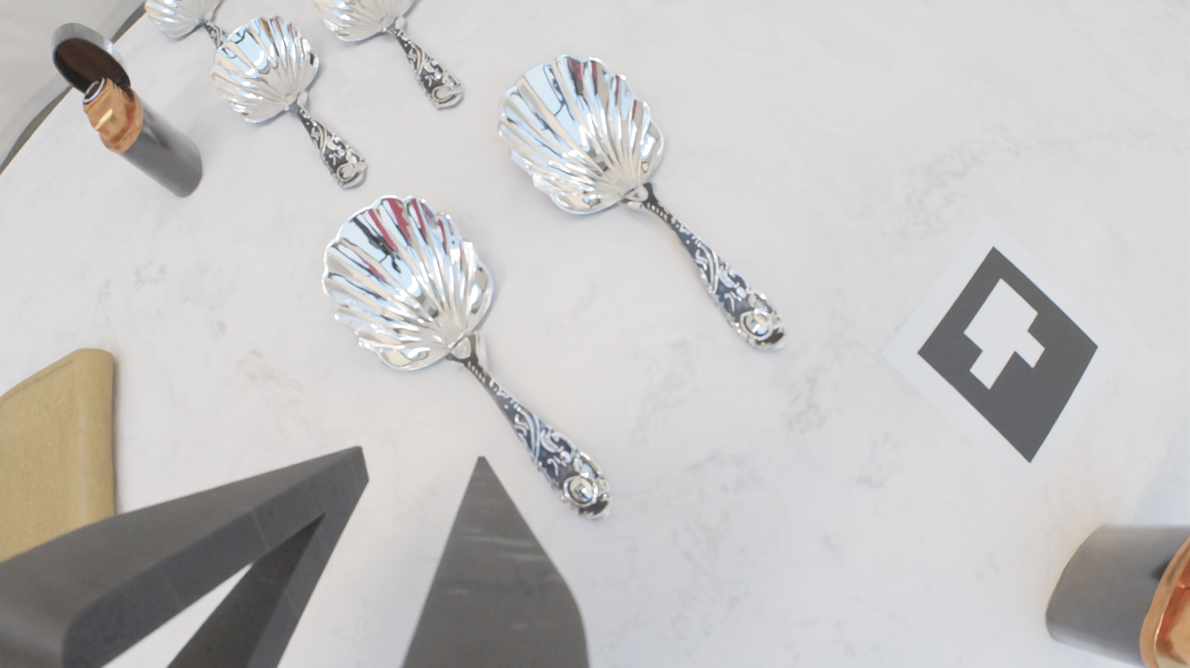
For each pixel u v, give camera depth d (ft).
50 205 0.774
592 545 0.492
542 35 0.678
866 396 0.495
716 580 0.468
